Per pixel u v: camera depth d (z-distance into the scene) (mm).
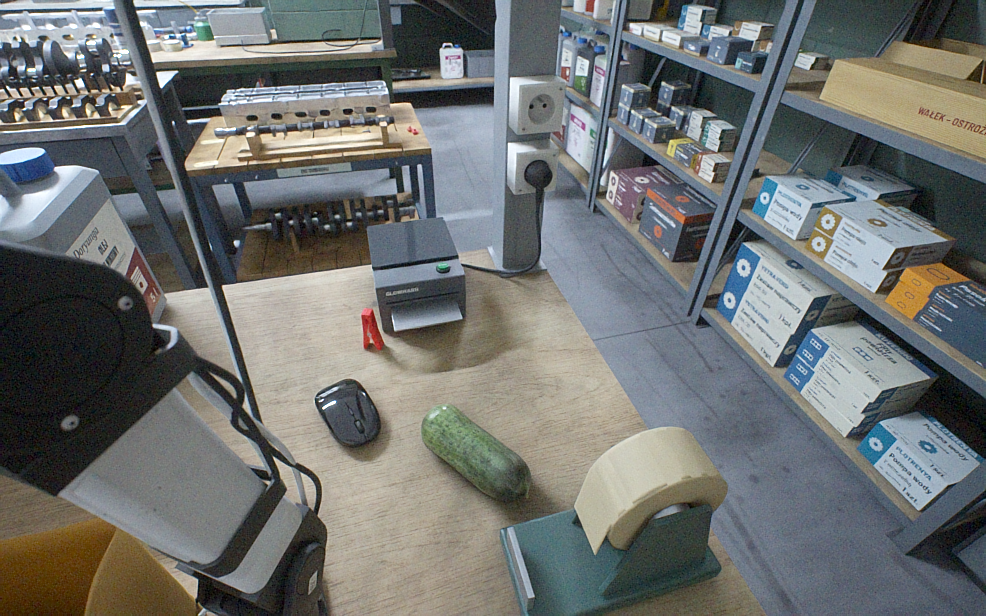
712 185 1816
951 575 1238
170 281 1888
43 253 140
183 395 613
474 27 4523
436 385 629
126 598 314
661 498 350
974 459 1249
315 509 364
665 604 428
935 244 1237
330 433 561
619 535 372
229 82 2140
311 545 343
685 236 2125
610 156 2637
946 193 1494
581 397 615
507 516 491
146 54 210
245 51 2102
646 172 2588
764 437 1568
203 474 247
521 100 617
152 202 1612
